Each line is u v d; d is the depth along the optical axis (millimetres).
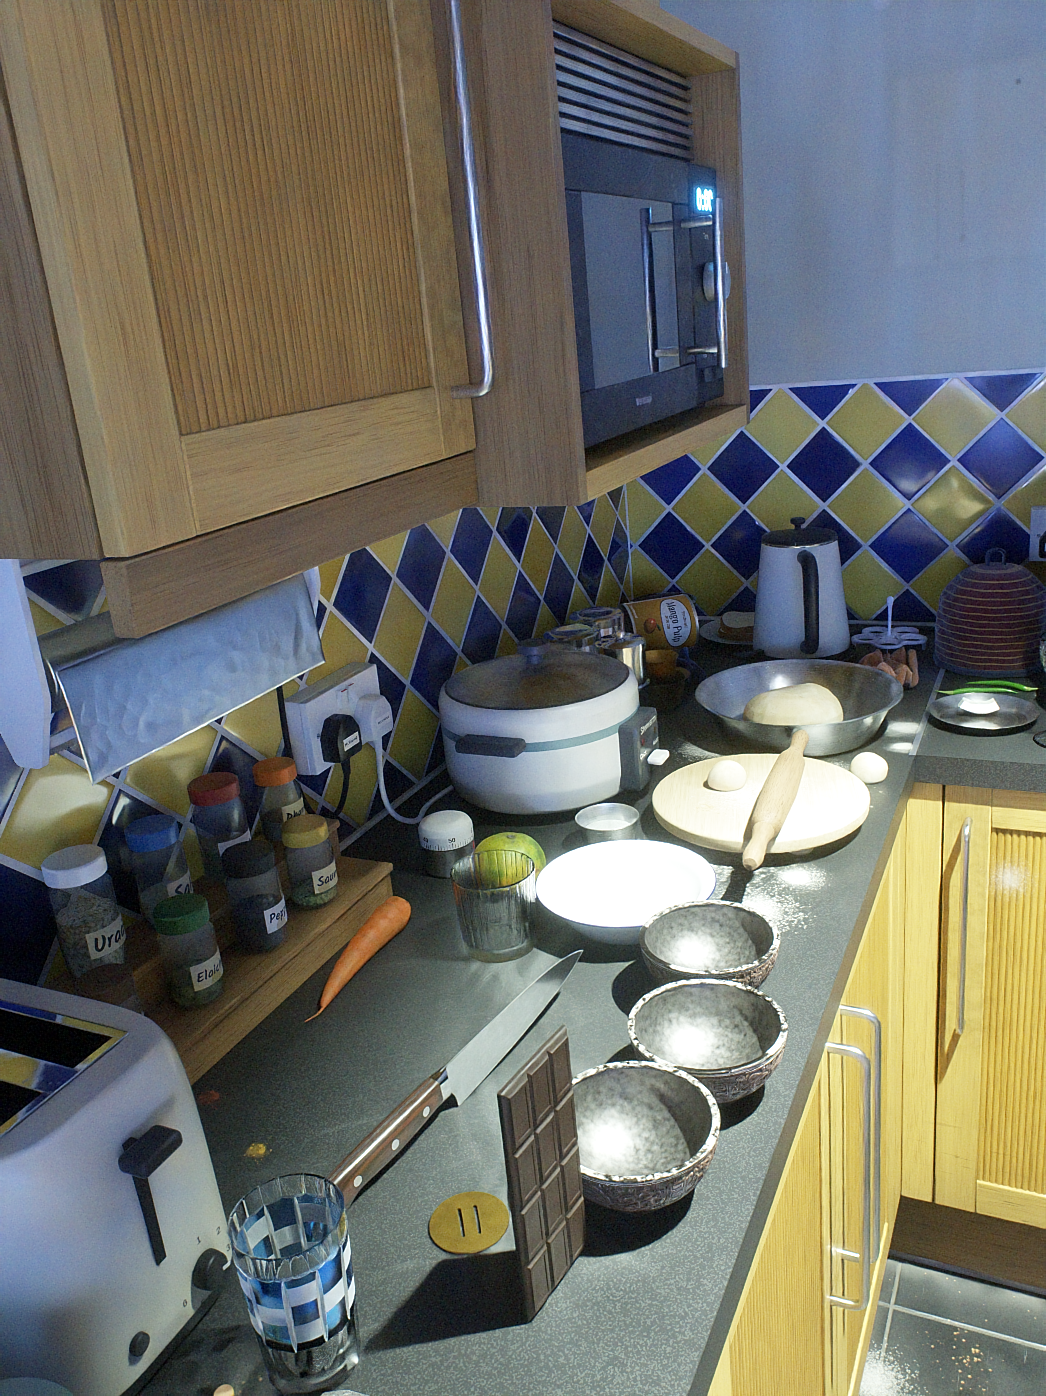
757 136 1900
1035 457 1870
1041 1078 1579
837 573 1803
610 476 1007
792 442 2030
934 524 1971
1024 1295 1752
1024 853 1488
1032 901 1502
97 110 583
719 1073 829
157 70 624
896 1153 1655
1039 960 1525
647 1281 730
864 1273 1144
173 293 644
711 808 1304
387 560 1446
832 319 1942
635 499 2192
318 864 1222
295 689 1287
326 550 789
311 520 772
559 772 1353
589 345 991
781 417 2024
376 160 820
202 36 653
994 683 1704
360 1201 820
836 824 1236
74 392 597
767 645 1839
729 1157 828
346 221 790
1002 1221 1741
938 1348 1679
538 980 975
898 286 1882
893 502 1988
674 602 1967
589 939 1131
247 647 940
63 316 584
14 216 575
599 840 1286
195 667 886
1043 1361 1643
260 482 716
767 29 1843
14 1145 623
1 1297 628
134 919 1081
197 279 662
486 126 881
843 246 1898
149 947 1017
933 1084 1648
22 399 613
